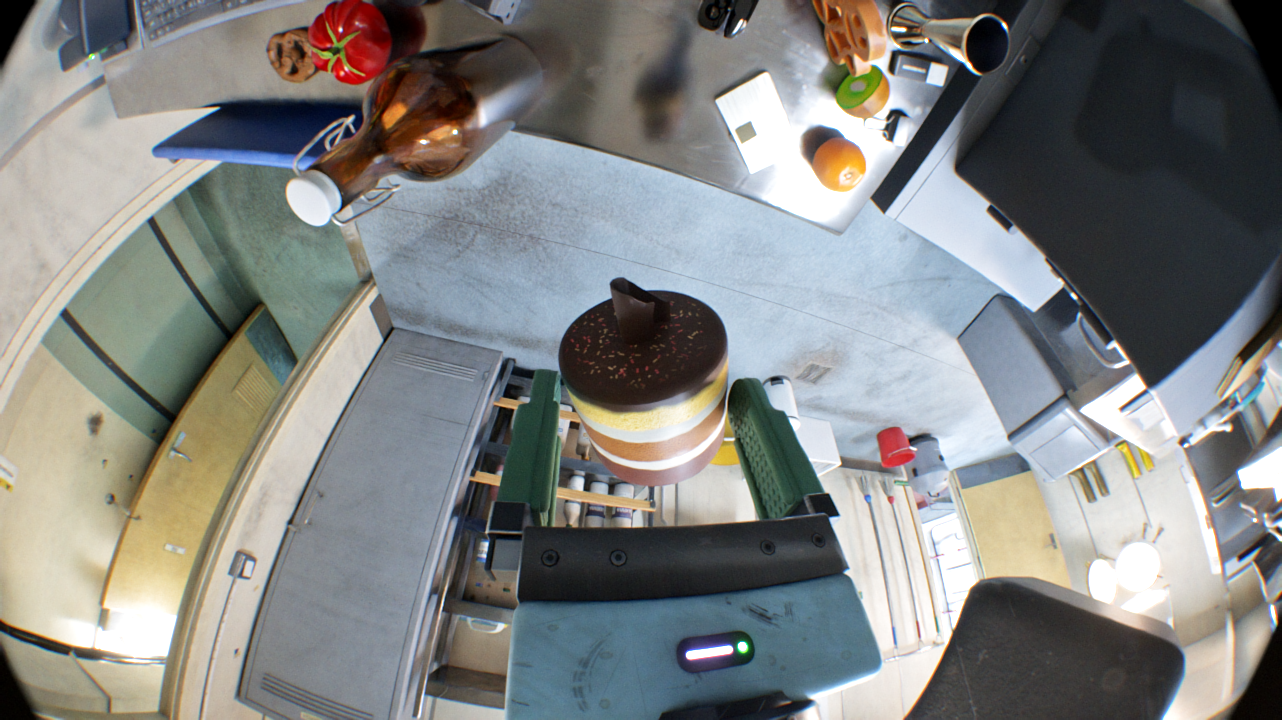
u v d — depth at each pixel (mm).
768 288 1423
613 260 1373
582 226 1257
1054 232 220
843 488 2550
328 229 1265
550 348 1838
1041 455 1017
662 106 325
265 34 220
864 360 1737
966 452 2663
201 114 442
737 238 1251
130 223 349
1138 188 129
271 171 1017
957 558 3218
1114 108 133
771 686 61
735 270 1367
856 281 1344
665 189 1124
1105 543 1594
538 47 282
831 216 404
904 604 2036
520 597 73
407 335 1766
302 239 1300
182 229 1040
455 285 1517
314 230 1264
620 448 164
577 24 265
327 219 134
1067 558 1918
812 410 2165
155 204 402
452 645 1361
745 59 280
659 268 1389
